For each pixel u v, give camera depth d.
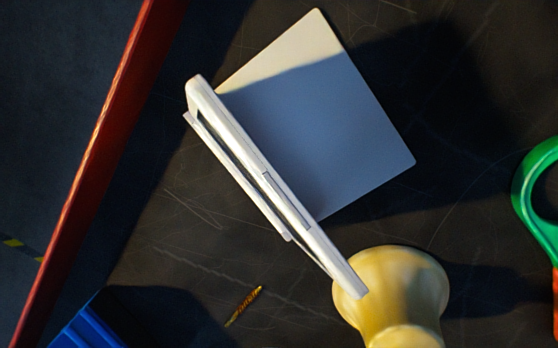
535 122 0.181
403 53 0.176
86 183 0.193
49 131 1.145
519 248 0.211
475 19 0.167
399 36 0.173
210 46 0.187
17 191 1.259
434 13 0.168
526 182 0.182
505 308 0.230
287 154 0.200
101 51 1.018
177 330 0.276
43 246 1.349
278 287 0.246
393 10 0.169
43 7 0.989
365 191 0.205
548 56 0.169
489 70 0.174
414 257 0.214
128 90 0.173
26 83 1.088
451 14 0.167
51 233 1.318
